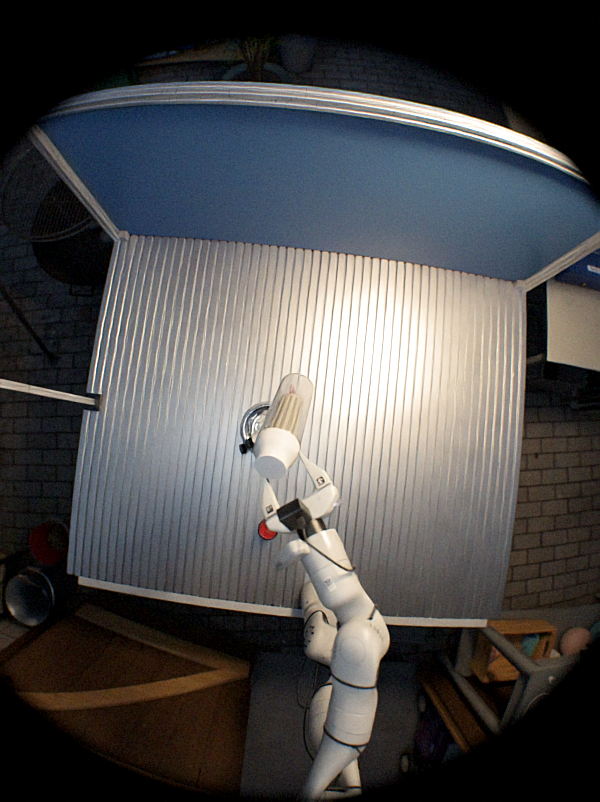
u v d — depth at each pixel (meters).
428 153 0.684
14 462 1.835
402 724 1.742
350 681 0.431
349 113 0.586
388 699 1.753
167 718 1.096
